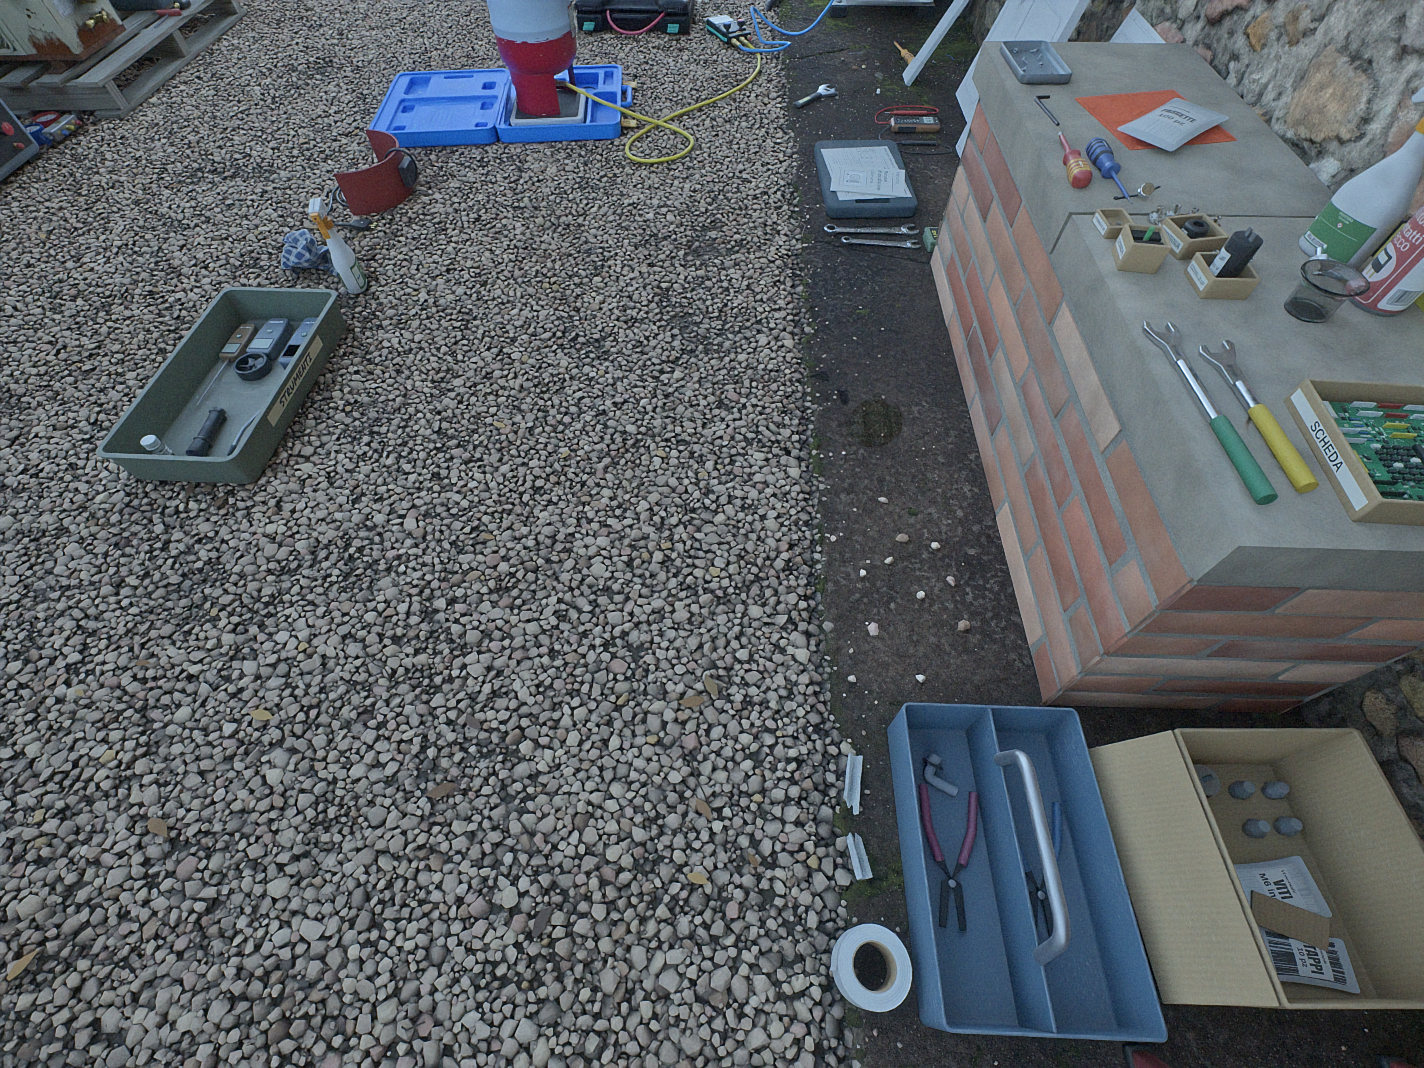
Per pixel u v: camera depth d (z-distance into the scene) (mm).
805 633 1141
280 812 965
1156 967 778
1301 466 652
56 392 1482
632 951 859
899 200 1841
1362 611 749
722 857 923
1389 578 659
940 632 1119
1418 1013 814
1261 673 909
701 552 1216
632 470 1337
